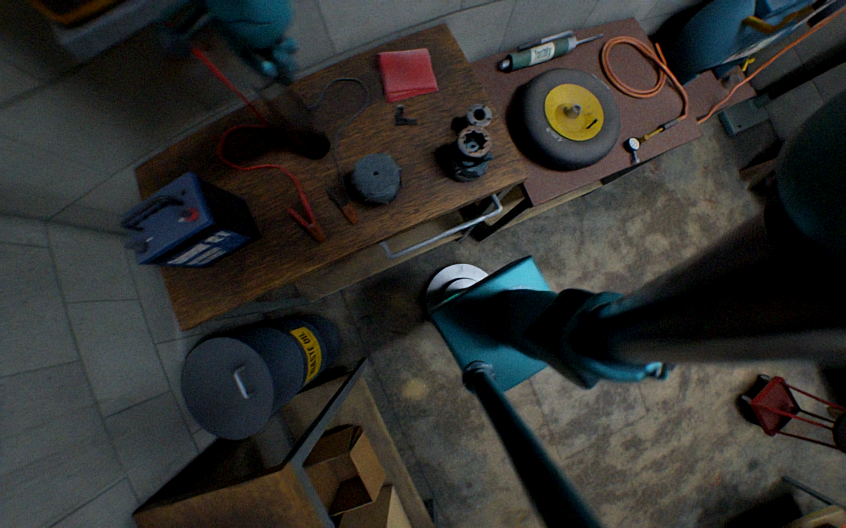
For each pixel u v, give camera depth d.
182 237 0.366
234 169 0.520
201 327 0.900
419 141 0.519
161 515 0.452
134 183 0.567
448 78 0.524
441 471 1.269
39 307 0.452
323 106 0.524
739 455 1.249
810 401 1.256
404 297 1.305
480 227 1.316
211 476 0.681
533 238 1.311
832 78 1.083
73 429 0.431
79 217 0.559
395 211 0.514
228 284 0.511
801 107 1.191
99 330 0.559
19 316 0.418
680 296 0.096
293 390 0.818
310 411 1.109
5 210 0.439
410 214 0.513
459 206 0.520
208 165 0.521
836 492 1.232
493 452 1.270
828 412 1.251
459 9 0.513
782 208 0.050
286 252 0.512
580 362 0.221
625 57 0.689
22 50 0.273
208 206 0.384
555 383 1.282
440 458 1.271
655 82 0.686
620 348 0.166
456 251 1.312
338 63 0.528
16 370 0.389
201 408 0.664
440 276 1.260
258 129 0.523
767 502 1.233
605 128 0.602
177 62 0.378
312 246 0.512
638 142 0.660
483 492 1.262
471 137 0.451
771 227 0.053
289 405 1.111
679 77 0.777
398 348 1.296
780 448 1.246
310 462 0.921
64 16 0.192
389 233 0.512
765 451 1.247
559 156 0.609
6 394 0.370
